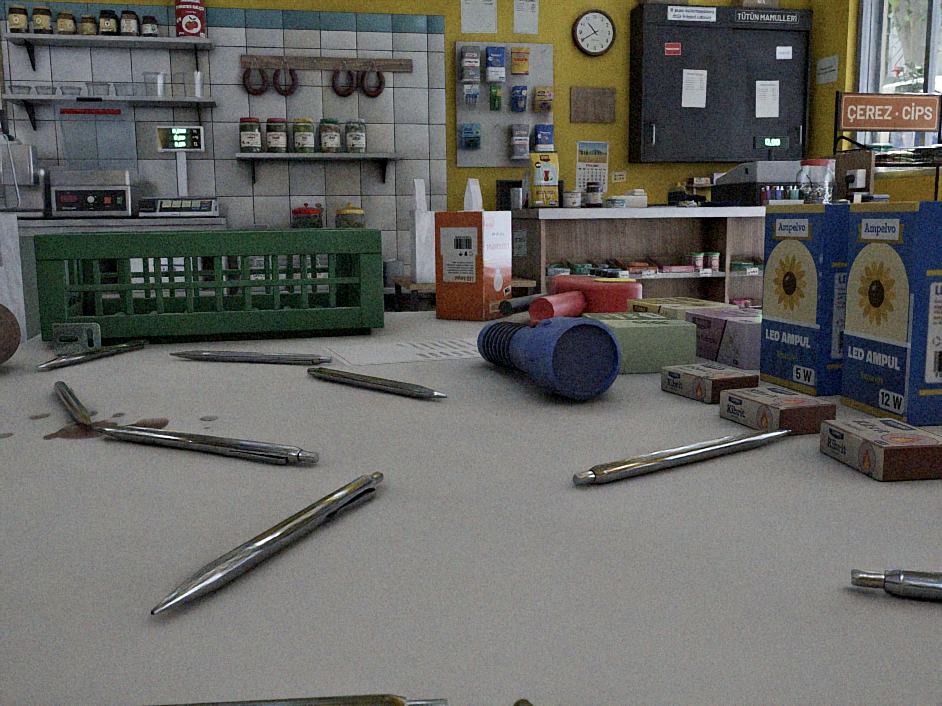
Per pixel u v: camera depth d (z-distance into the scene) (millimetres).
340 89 5106
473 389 596
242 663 232
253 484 388
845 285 554
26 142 4835
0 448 455
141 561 302
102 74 4868
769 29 5457
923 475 382
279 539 305
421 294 5404
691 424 490
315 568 294
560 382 538
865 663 228
